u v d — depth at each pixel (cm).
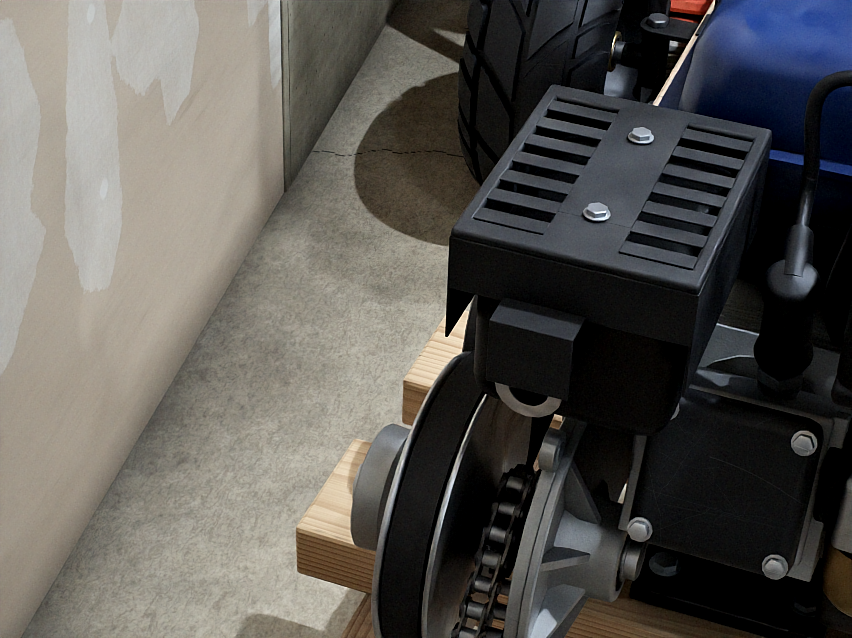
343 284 181.2
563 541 85.3
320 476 157.6
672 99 86.9
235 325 175.1
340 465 108.8
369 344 173.3
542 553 80.6
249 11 172.0
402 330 175.2
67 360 141.1
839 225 85.9
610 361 75.7
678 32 180.6
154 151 152.6
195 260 168.5
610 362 75.7
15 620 139.5
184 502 154.4
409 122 207.7
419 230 189.5
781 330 78.0
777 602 99.0
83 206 139.0
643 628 98.7
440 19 228.9
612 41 173.7
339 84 209.3
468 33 175.0
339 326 175.5
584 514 85.3
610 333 74.9
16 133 124.7
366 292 180.2
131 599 144.9
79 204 138.1
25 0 122.5
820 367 85.1
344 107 210.1
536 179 77.2
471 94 174.6
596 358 75.8
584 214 74.8
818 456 79.1
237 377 168.5
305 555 105.4
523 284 74.1
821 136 82.4
